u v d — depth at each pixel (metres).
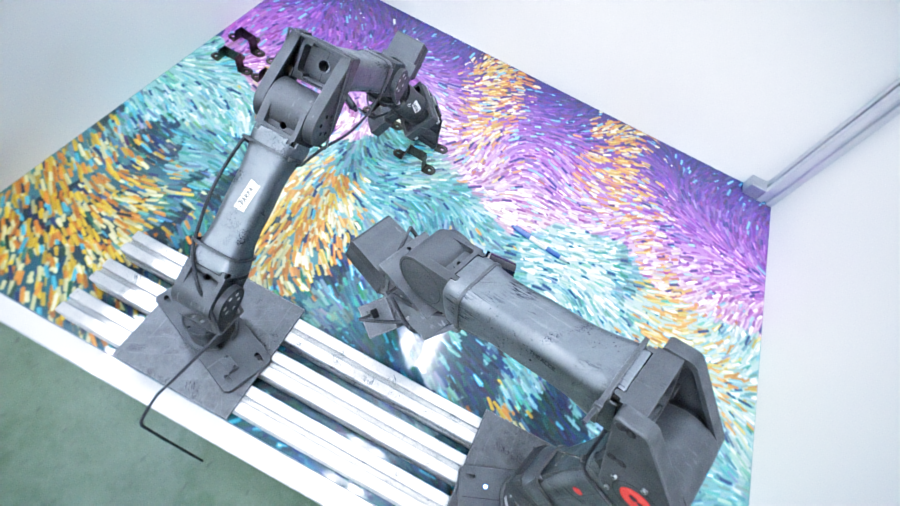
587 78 1.206
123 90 0.937
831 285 0.885
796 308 0.942
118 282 0.737
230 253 0.608
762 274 1.089
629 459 0.340
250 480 1.346
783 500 0.754
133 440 1.335
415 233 0.546
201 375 0.690
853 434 0.699
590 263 1.000
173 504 1.282
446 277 0.436
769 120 1.093
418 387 0.754
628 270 1.012
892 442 0.641
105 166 0.874
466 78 1.209
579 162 1.144
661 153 1.225
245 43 1.105
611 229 1.059
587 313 0.937
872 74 0.945
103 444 1.315
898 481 0.610
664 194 1.151
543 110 1.210
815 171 1.093
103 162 0.877
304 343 0.750
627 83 1.172
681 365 0.350
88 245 0.795
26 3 0.705
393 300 0.509
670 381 0.342
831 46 0.939
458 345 0.846
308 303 0.826
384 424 0.722
